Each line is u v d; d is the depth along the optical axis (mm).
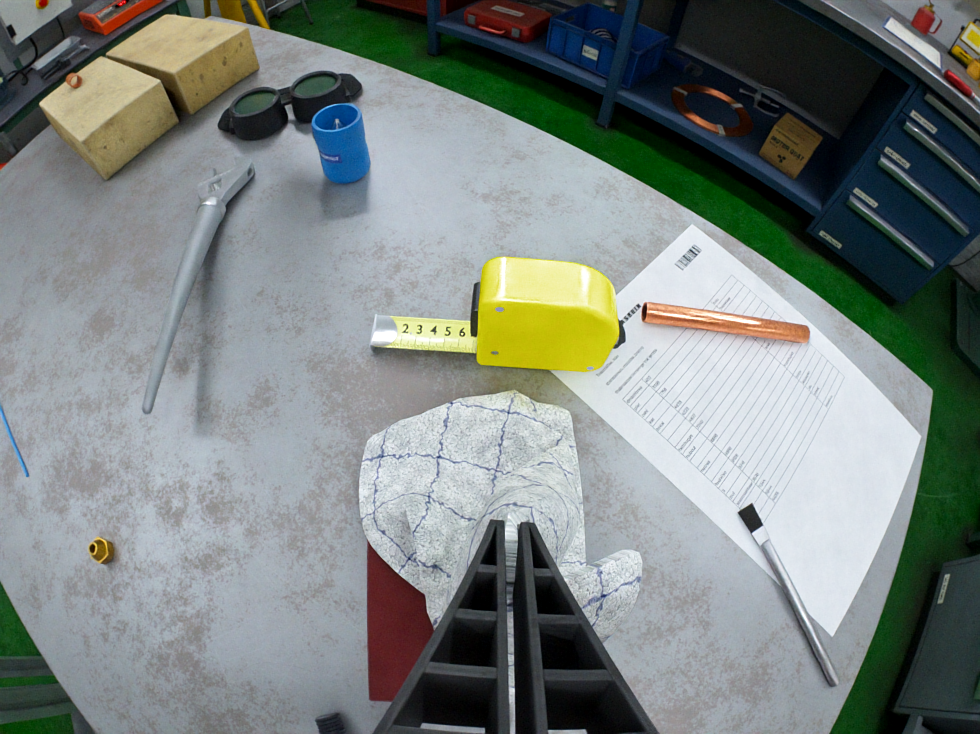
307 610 257
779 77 1680
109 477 281
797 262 1537
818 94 1611
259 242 375
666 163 1711
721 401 331
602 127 1779
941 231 1119
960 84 761
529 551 117
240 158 410
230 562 265
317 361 330
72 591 240
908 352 1401
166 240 375
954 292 1536
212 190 384
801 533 288
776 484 304
